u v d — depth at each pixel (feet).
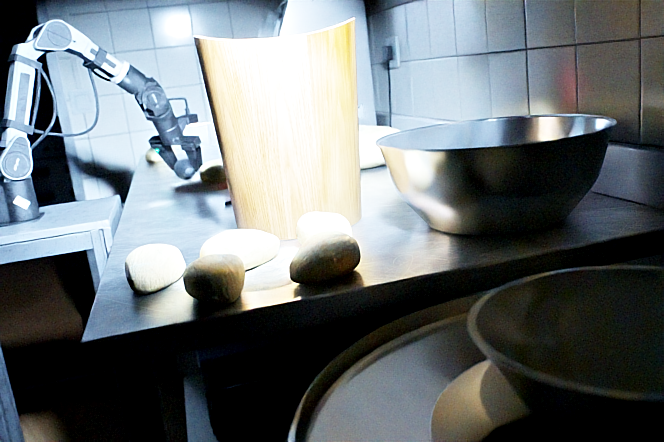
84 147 8.166
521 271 2.556
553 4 3.592
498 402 1.571
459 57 4.823
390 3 6.013
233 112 3.073
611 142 3.316
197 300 2.471
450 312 2.319
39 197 20.099
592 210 3.079
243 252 2.711
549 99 3.782
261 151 3.076
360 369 2.047
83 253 15.926
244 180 3.179
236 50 2.951
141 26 8.051
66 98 8.002
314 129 3.062
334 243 2.483
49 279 13.993
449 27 4.901
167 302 2.488
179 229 3.705
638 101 3.074
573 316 1.819
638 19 2.988
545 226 2.844
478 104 4.653
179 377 8.605
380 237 3.045
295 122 3.025
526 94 4.014
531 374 1.310
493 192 2.642
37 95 4.468
